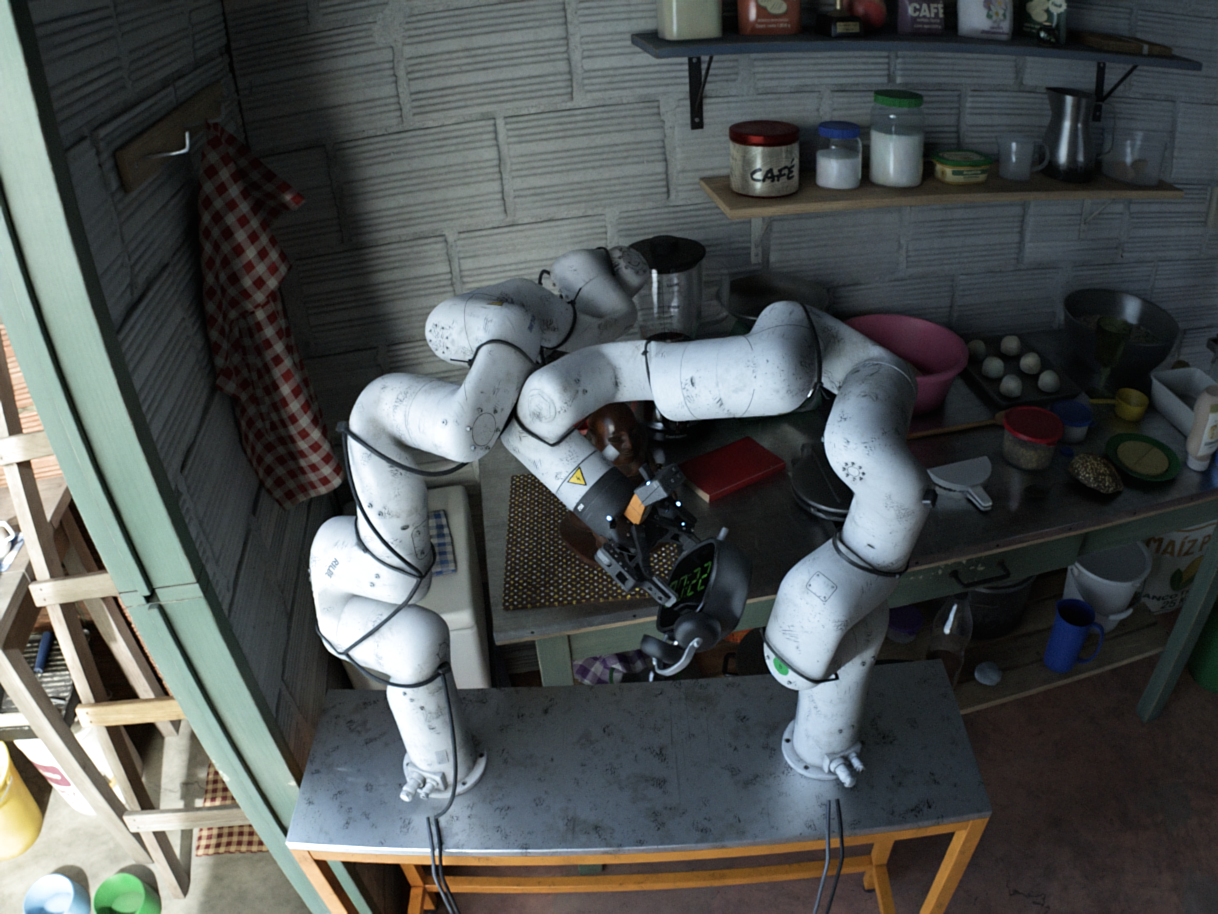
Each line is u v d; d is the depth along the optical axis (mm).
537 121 1602
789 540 1479
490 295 1069
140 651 2105
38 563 1481
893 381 899
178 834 1957
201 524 1102
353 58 1471
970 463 1564
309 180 1583
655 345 973
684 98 1629
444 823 1172
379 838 1152
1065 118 1601
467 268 1743
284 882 1855
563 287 1241
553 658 1454
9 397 1411
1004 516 1484
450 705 1079
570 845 1135
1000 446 1662
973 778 1160
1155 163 1842
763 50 1380
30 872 1819
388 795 1214
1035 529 1447
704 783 1206
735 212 1539
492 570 1467
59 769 1851
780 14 1433
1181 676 2134
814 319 917
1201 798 1796
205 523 1110
